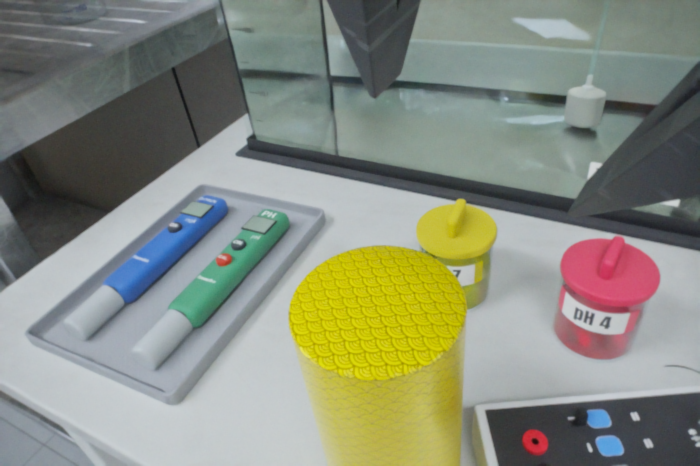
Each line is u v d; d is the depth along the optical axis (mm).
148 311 453
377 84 108
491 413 304
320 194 574
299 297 232
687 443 279
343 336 211
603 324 344
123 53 604
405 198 552
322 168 605
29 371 417
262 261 490
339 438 236
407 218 524
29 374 415
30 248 569
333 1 92
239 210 560
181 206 565
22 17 792
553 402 306
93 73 576
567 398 307
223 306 449
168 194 605
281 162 627
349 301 226
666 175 77
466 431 341
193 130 1226
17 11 819
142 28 656
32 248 571
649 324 393
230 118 1139
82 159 1547
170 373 398
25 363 424
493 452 286
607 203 91
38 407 398
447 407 229
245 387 385
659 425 288
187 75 1121
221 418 366
